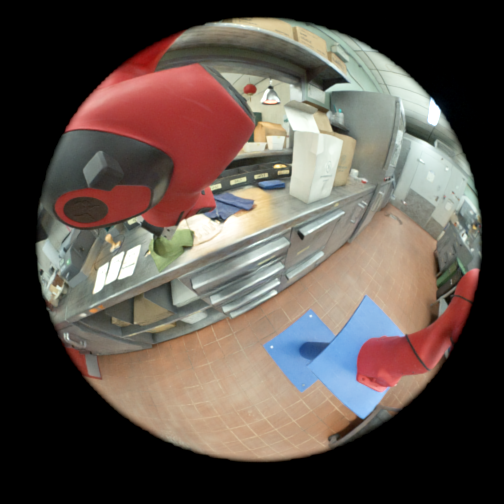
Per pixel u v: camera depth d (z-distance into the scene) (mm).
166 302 459
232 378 551
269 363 644
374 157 662
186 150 58
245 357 682
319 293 1034
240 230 352
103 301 161
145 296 330
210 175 93
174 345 688
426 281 757
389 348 121
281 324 869
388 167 599
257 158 836
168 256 275
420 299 643
